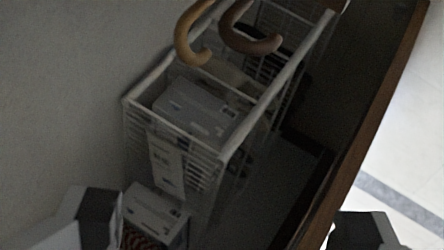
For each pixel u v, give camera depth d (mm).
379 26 1490
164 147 1007
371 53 1590
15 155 727
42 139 787
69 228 103
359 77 1700
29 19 583
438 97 1546
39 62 660
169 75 1206
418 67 1512
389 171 1968
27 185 816
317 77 1823
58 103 776
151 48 1011
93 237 108
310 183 1965
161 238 1177
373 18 1482
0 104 621
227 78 1211
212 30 1317
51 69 701
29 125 724
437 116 1607
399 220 2170
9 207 789
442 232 2045
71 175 978
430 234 2108
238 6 667
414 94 1603
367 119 981
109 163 1151
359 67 1667
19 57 607
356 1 1472
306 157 2053
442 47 1398
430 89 1544
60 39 679
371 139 949
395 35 1478
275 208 1886
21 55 609
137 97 992
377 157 1950
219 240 1770
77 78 792
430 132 1680
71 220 105
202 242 1533
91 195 116
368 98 1748
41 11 597
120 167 1241
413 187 1949
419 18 1233
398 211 2126
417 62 1500
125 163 1261
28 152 763
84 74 807
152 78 1018
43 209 930
